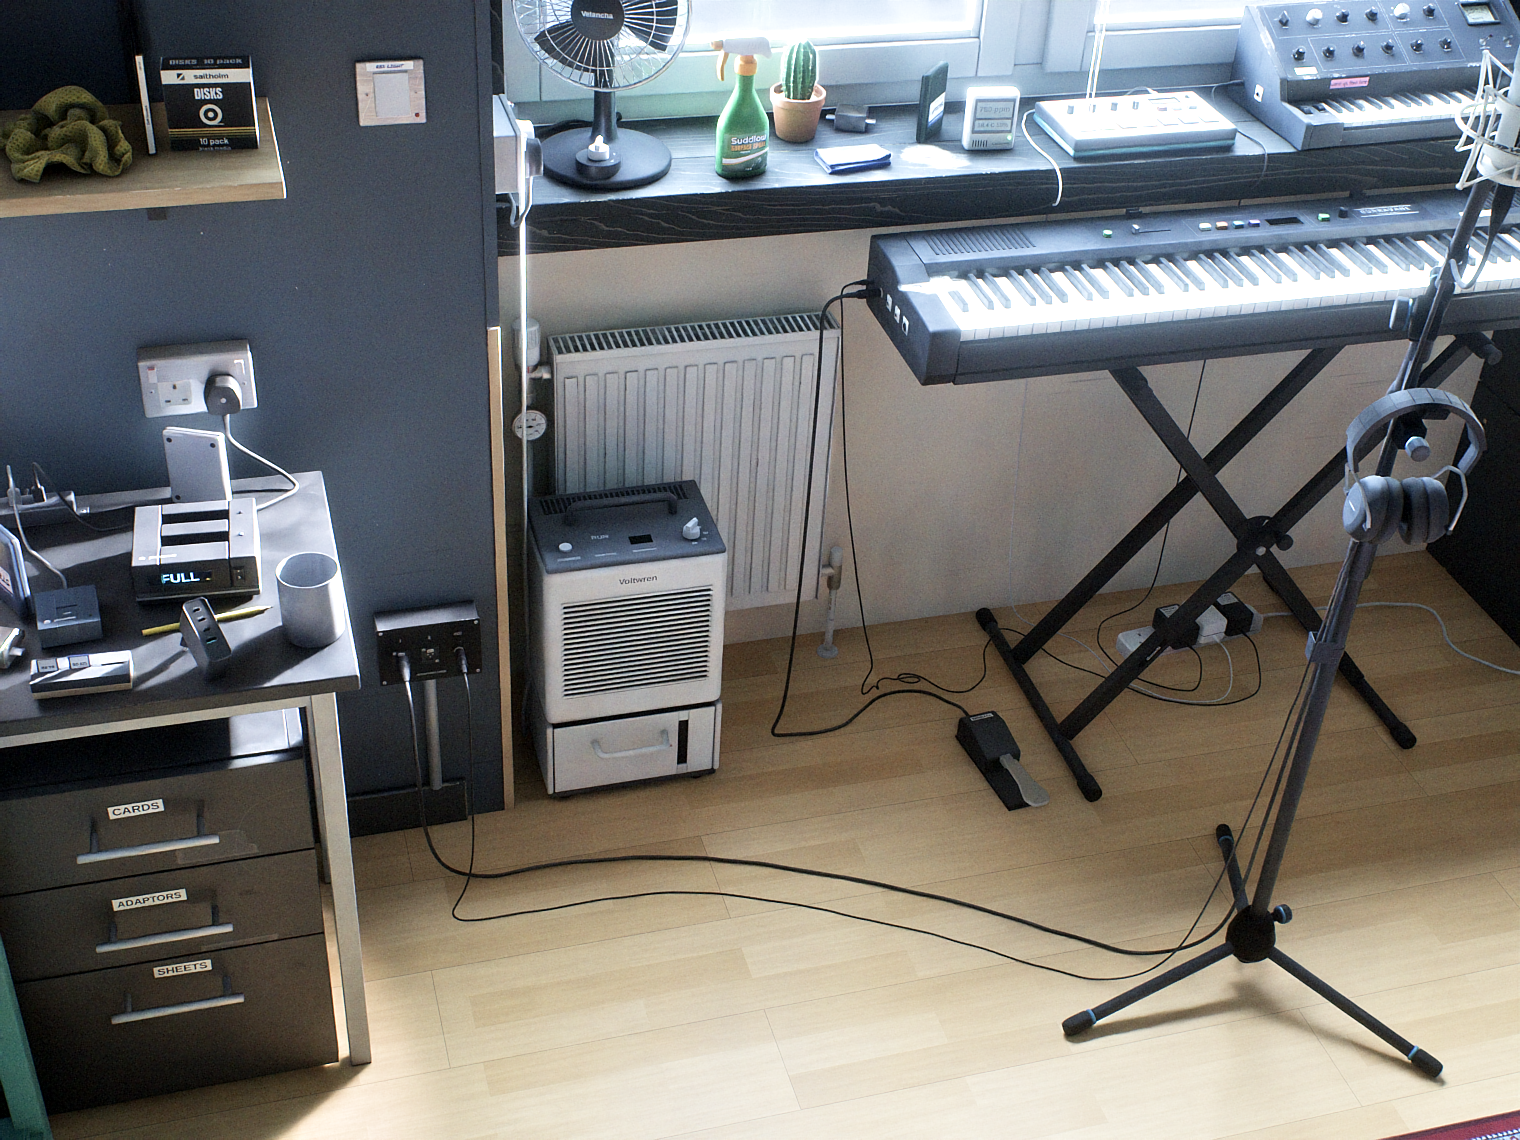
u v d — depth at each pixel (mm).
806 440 3315
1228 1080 2876
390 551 2884
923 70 3231
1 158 2225
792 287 3241
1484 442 2376
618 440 3209
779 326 3195
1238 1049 2926
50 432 2613
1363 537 2434
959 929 3094
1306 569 3981
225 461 2581
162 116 2348
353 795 3131
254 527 2476
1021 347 2915
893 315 3000
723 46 2869
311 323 2631
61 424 2611
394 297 2644
